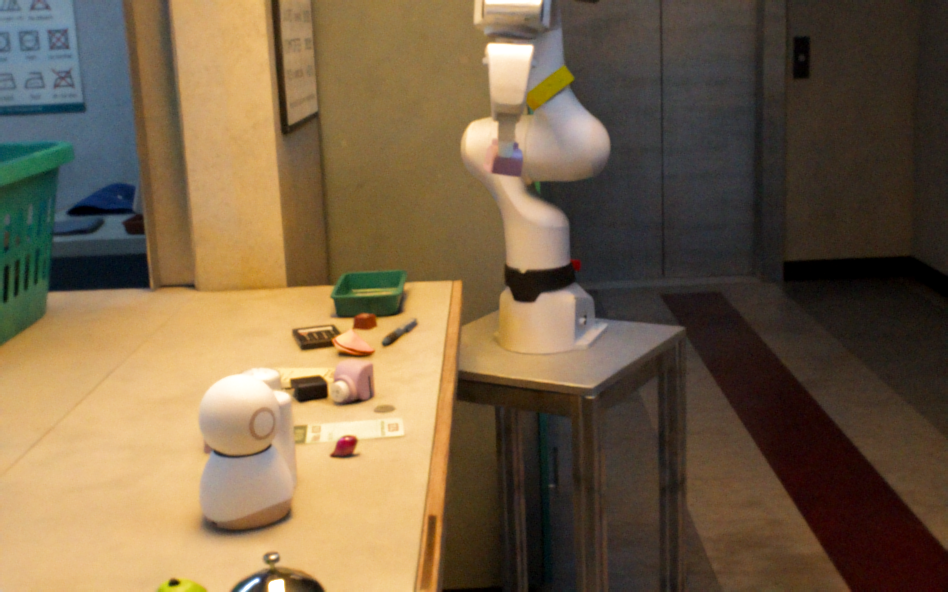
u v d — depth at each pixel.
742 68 6.026
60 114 3.586
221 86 1.938
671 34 5.991
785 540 3.115
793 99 5.897
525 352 2.012
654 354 2.019
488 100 2.435
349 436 1.198
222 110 1.946
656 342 2.046
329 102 2.436
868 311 5.407
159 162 2.014
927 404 4.120
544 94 1.918
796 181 5.984
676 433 2.147
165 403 1.401
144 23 1.965
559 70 1.930
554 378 1.867
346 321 1.755
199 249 1.996
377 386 1.430
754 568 2.967
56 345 1.691
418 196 2.477
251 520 1.028
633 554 3.074
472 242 2.498
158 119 1.998
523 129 1.959
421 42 2.410
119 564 0.977
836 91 5.888
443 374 1.467
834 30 5.825
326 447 1.229
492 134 1.972
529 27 1.354
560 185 5.975
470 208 2.483
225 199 1.978
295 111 2.098
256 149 1.960
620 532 3.209
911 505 3.297
